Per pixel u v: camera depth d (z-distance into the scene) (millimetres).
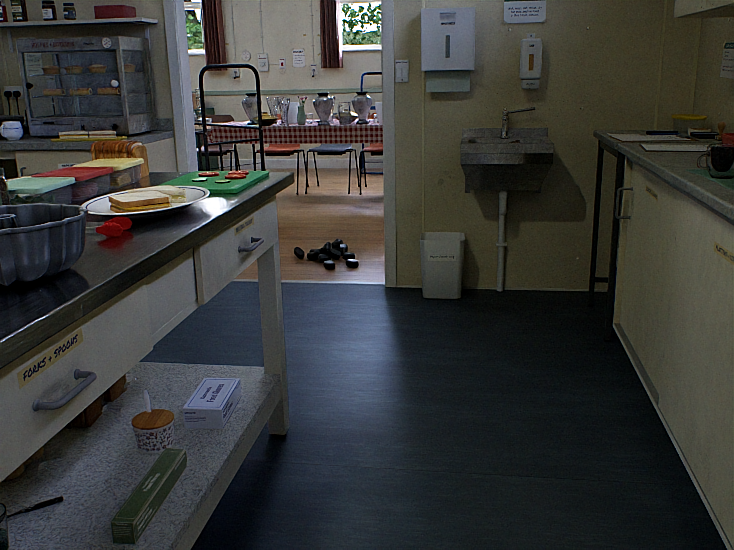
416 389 2835
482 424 2546
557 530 1956
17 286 1125
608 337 3267
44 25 3890
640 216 2798
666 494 2107
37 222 1292
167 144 4028
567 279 4018
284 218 6162
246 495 2150
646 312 2670
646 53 3639
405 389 2837
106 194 1971
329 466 2298
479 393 2788
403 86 3856
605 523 1981
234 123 6986
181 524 1619
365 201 6869
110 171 1975
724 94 3207
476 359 3112
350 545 1914
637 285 2827
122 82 3638
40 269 1113
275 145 7669
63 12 3842
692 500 2075
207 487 1763
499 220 3940
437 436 2470
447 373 2976
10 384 966
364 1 8650
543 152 3497
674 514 2013
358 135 6370
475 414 2620
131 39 3709
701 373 1941
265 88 9074
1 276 1082
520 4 3656
